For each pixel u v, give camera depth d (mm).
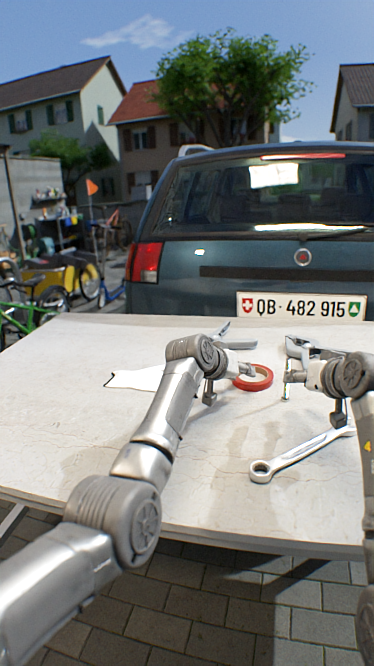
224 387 822
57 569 259
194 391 554
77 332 1205
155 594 1004
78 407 772
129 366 949
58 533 306
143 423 478
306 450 585
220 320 1235
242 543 477
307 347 911
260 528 459
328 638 836
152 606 967
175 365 555
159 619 928
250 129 17644
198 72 13633
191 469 579
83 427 703
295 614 911
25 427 706
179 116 18025
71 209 8314
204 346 592
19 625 213
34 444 653
